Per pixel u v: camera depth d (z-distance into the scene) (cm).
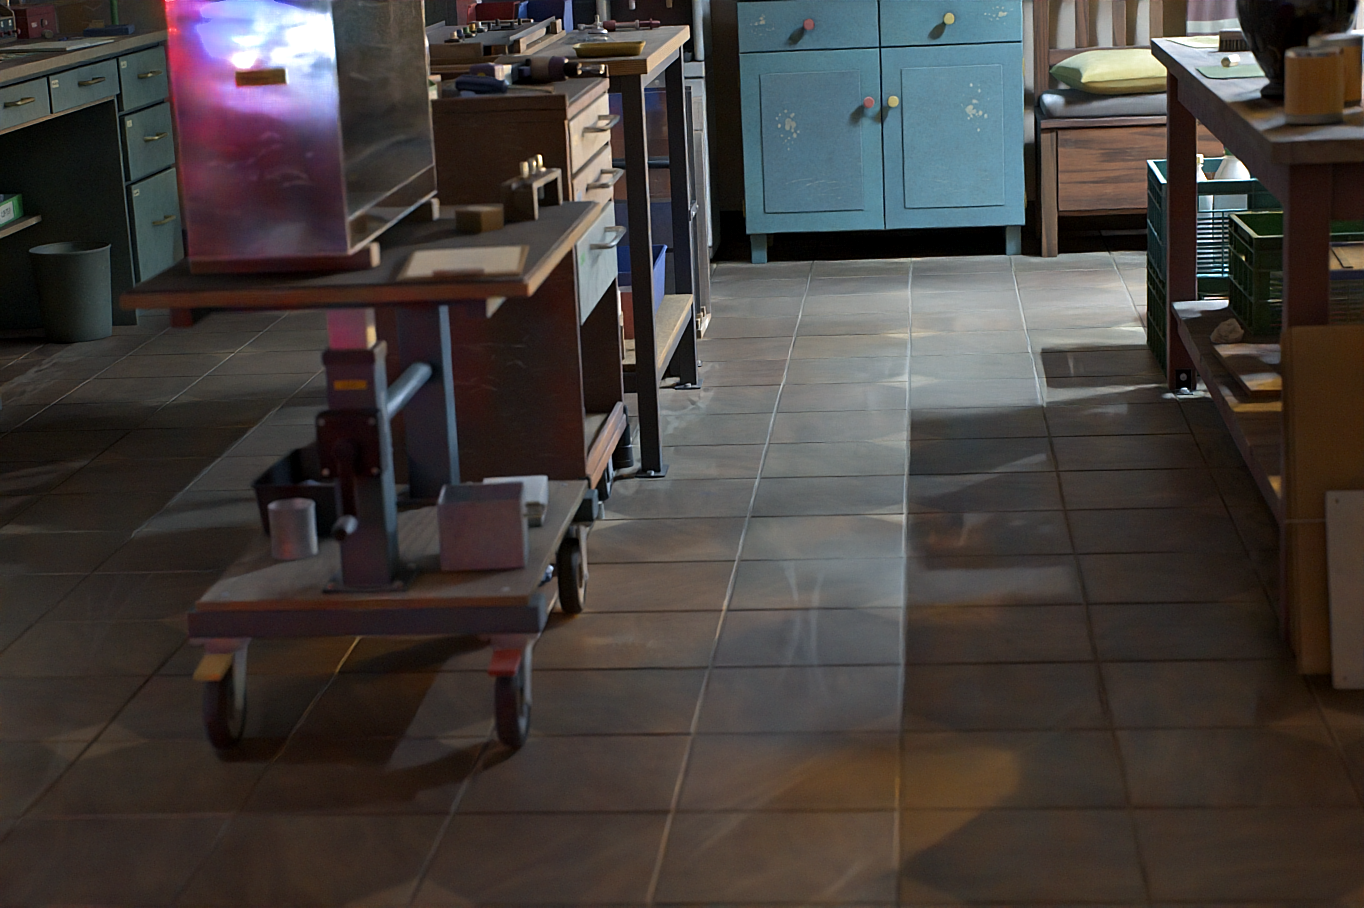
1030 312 642.4
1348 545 352.5
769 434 523.4
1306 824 305.2
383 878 302.6
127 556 452.7
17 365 638.5
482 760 340.8
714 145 757.1
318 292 326.6
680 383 572.4
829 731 345.5
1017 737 339.5
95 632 407.7
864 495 469.7
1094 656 371.8
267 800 329.9
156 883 304.5
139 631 407.1
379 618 344.2
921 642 381.7
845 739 341.9
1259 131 363.8
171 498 493.4
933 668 369.5
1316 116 366.4
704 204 592.6
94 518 480.9
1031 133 765.0
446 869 304.4
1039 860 298.3
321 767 341.1
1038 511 452.5
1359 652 350.6
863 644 382.1
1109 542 430.6
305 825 320.6
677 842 309.1
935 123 720.5
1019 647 377.1
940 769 329.1
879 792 322.2
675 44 526.1
